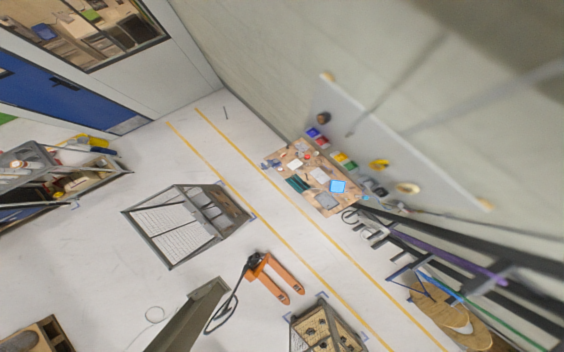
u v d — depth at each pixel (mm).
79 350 2052
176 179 2444
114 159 2499
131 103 2149
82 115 1971
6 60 1289
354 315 2123
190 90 2436
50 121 1850
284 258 2247
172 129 2588
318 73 706
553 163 359
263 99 1627
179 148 2532
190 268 2224
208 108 2655
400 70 445
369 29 423
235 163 2490
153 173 2461
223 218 2059
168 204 1985
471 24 293
